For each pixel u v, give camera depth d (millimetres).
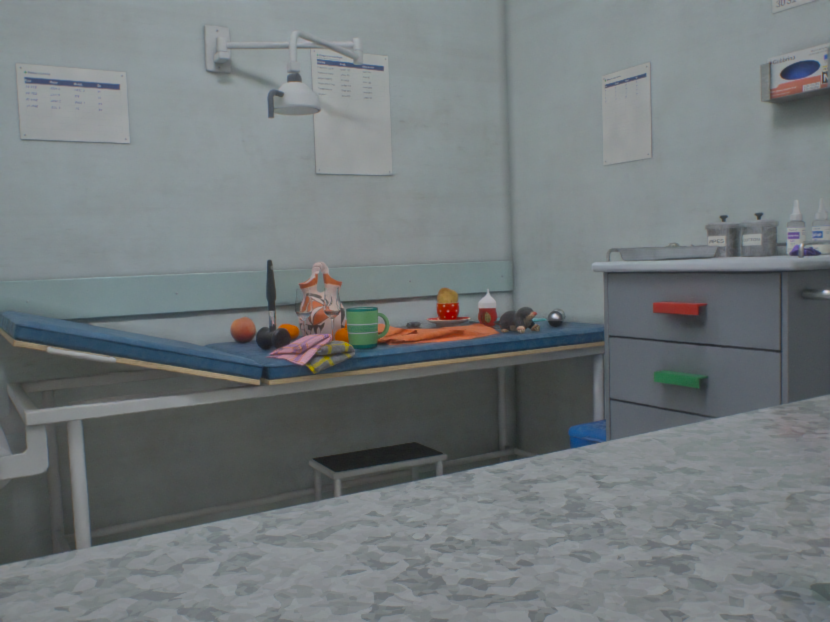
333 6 2667
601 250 2687
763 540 109
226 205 2506
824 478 136
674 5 2354
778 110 2089
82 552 113
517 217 3062
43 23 2208
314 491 2545
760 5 2112
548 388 2974
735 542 108
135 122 2350
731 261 1672
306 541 115
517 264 3082
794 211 1953
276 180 2589
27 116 2194
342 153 2704
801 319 1613
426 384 2929
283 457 2645
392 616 90
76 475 1742
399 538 115
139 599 97
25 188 2204
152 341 1839
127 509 2387
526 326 2448
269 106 2062
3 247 2181
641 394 1940
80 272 2289
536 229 2971
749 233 2019
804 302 1616
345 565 105
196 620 90
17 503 2228
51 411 1709
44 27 2209
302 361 1967
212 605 94
